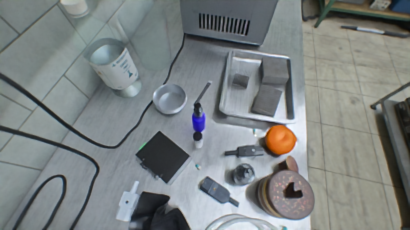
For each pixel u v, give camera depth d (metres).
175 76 0.512
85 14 0.293
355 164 1.255
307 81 1.618
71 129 0.275
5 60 0.279
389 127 1.286
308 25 2.019
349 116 1.445
